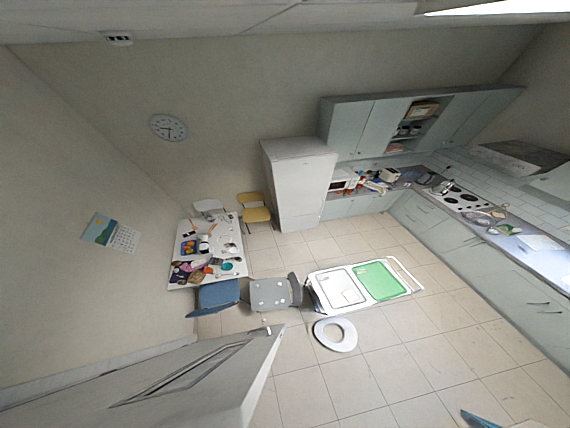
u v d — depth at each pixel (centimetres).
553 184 145.3
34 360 74.2
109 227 129.9
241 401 31.5
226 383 42.4
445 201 216.9
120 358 106.7
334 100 149.1
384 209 300.3
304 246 273.0
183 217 255.8
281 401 154.8
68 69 114.8
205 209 262.7
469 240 197.0
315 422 145.6
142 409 37.5
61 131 117.9
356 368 168.8
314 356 176.4
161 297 159.5
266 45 122.6
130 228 149.5
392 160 260.0
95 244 115.8
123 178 161.0
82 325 94.6
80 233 108.8
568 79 142.3
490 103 170.3
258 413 150.2
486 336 183.4
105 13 35.6
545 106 156.6
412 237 278.4
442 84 171.7
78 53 109.5
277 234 292.2
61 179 108.0
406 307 205.9
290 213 233.3
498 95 163.9
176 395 41.5
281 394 157.9
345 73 147.3
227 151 193.0
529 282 159.8
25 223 85.3
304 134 192.3
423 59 149.1
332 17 55.5
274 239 284.9
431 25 107.8
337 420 146.0
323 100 156.2
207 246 177.4
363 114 154.9
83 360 90.2
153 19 44.6
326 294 147.0
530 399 150.7
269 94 150.5
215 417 29.0
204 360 84.2
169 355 122.4
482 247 186.9
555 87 149.0
